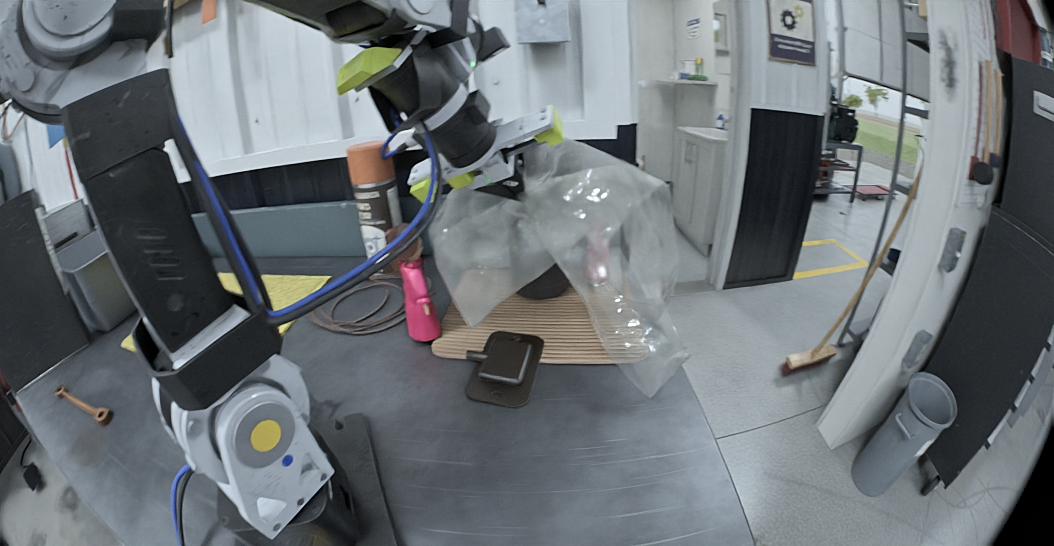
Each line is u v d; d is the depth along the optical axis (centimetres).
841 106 270.7
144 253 8.6
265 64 50.9
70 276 30.0
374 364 34.8
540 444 25.0
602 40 46.0
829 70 133.4
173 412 10.1
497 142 30.8
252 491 11.2
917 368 59.5
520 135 29.4
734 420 103.6
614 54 46.7
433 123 27.5
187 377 9.5
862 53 265.1
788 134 148.7
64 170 62.6
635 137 53.1
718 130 233.3
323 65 51.2
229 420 10.9
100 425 18.9
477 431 26.7
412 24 21.4
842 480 61.2
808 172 154.9
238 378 11.6
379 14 19.2
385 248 21.2
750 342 140.3
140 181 8.2
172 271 9.7
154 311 8.9
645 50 313.7
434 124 27.5
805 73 134.4
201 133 56.5
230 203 62.2
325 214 57.3
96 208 6.7
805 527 53.7
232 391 11.4
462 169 31.4
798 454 79.7
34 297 21.2
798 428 89.6
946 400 36.8
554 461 23.3
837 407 78.1
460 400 30.0
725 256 175.3
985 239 32.6
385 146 30.3
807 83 136.4
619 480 20.9
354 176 47.0
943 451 30.7
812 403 97.2
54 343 24.0
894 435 47.7
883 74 267.6
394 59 22.8
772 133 149.5
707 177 207.2
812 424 88.4
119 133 7.1
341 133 53.8
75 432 16.0
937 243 44.2
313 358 35.4
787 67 135.2
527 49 49.1
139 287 8.3
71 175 56.0
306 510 13.9
